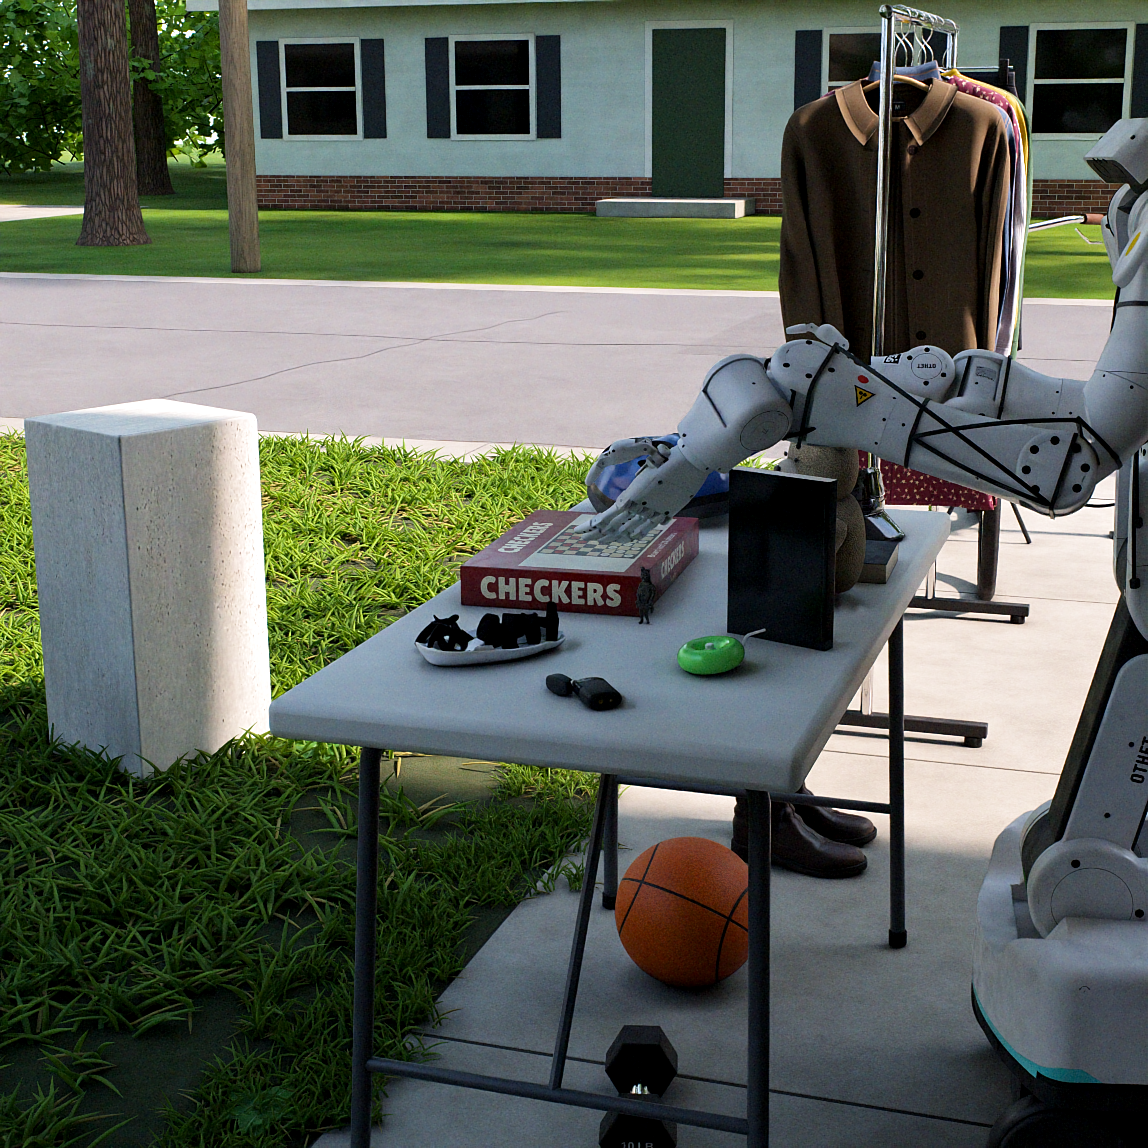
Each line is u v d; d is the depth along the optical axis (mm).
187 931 3143
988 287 3926
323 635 4956
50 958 3023
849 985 2980
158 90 29261
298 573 5528
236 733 4027
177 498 3809
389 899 3236
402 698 2074
